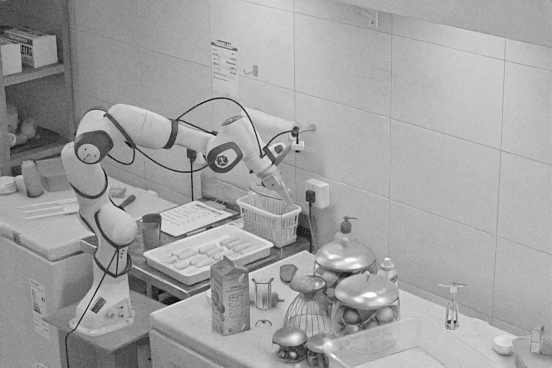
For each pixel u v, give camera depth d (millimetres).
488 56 3763
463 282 4061
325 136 4378
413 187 4126
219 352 3727
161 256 4371
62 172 5131
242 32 4569
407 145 4100
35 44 5342
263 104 4580
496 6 2836
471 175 3927
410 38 3978
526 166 3755
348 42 4184
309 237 4532
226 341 3770
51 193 5108
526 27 2790
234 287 3762
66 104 5569
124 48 5137
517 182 3796
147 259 4351
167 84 4979
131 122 3730
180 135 3865
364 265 3859
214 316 3841
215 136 3881
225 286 3746
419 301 3999
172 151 5063
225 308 3769
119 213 3918
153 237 4412
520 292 3890
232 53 4636
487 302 4004
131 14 5045
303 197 4542
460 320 3866
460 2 2908
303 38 4340
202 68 4791
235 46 4613
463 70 3847
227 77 4690
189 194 5048
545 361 3460
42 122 5760
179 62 4888
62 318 4089
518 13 2797
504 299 3947
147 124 3738
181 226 4671
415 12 3017
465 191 3961
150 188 5241
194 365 3839
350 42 4177
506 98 3749
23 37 5383
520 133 3742
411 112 4051
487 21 2865
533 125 3698
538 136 3694
